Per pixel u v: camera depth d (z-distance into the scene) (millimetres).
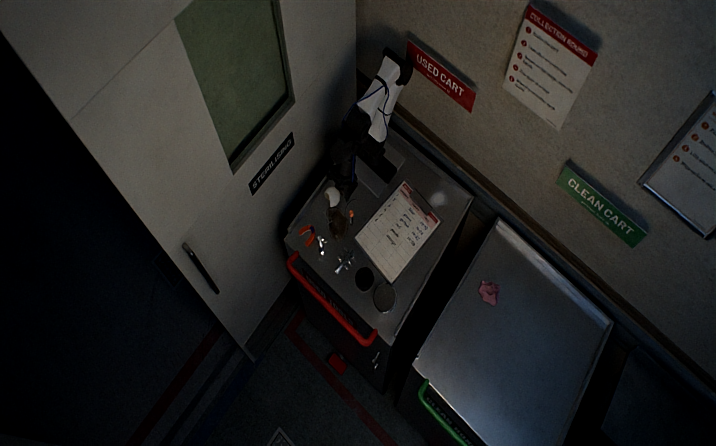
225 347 2500
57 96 821
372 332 1568
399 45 1654
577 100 1239
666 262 1337
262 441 2321
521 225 1755
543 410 1485
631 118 1146
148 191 1157
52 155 2954
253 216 1702
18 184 2864
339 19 1565
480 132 1619
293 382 2438
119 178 1051
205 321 2553
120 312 2558
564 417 1477
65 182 2876
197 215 1393
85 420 2327
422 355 1549
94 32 827
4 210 2789
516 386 1514
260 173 1600
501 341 1572
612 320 1663
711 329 1353
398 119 1933
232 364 2466
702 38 907
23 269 2640
